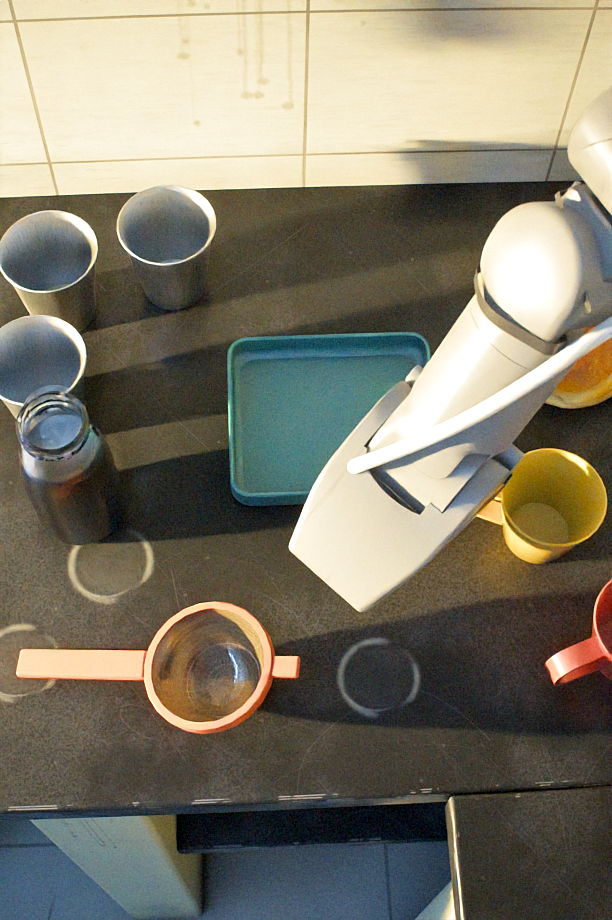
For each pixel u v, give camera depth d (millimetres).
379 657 840
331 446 905
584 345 620
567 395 901
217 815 1216
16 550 868
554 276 603
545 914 769
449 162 994
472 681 834
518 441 915
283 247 986
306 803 804
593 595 863
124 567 864
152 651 804
